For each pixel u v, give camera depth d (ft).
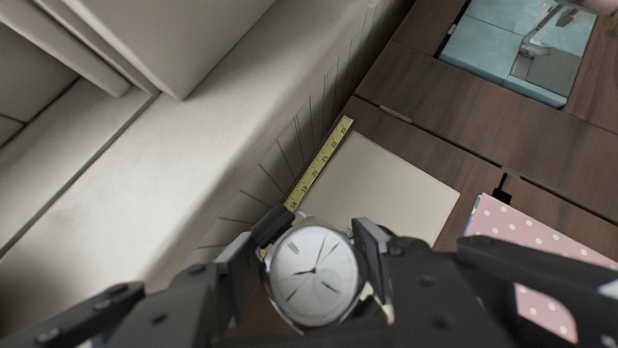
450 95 1.029
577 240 0.810
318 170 0.942
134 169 0.341
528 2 1.171
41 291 0.291
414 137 0.970
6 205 0.332
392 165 0.933
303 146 1.388
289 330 0.764
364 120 1.008
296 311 0.255
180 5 0.291
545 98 1.001
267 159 0.988
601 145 0.919
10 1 0.237
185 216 0.316
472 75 1.058
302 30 0.415
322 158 0.959
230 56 0.403
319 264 0.277
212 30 0.351
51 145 0.361
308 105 1.081
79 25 0.264
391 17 1.625
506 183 0.888
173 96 0.363
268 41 0.411
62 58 0.294
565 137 0.938
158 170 0.338
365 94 1.052
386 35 1.802
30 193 0.336
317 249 0.285
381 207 0.880
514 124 0.968
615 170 0.884
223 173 0.336
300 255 0.282
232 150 0.343
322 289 0.265
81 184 0.337
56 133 0.368
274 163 1.094
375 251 0.233
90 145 0.358
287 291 0.265
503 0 1.184
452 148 0.946
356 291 0.255
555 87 1.002
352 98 1.049
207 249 0.934
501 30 1.120
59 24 0.278
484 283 0.174
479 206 0.861
